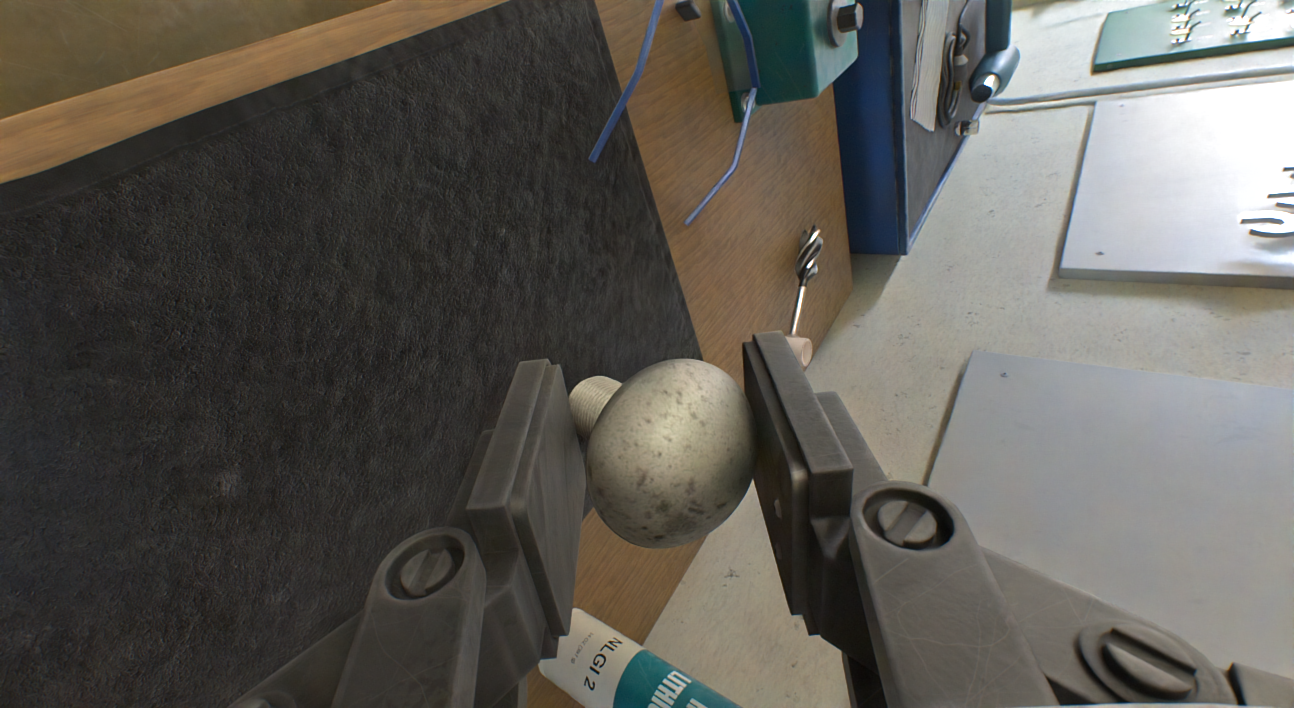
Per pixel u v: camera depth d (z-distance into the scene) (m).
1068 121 1.133
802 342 0.637
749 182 0.571
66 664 0.206
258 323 0.239
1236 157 0.839
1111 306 0.702
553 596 0.079
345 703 0.051
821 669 0.474
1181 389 0.562
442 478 0.323
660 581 0.540
